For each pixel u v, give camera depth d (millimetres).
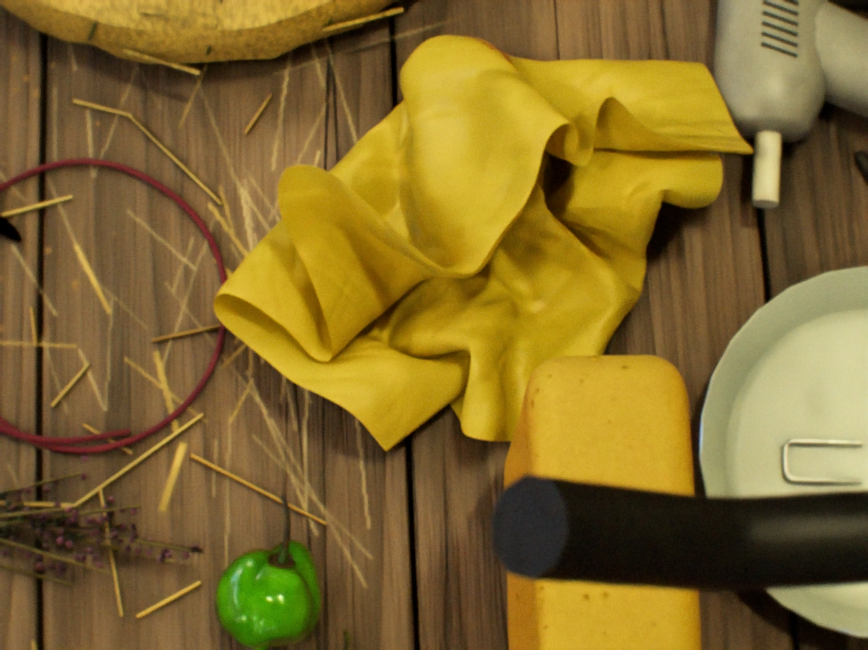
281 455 763
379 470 761
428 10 810
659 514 253
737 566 265
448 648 744
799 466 758
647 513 251
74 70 804
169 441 764
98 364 772
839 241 784
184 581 750
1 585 750
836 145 794
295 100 800
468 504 758
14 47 807
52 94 801
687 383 770
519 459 645
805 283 756
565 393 575
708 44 806
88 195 790
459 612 747
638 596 558
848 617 733
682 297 778
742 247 784
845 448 759
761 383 766
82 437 760
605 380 577
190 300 779
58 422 766
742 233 785
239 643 744
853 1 788
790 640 744
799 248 783
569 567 241
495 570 751
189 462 762
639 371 580
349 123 797
